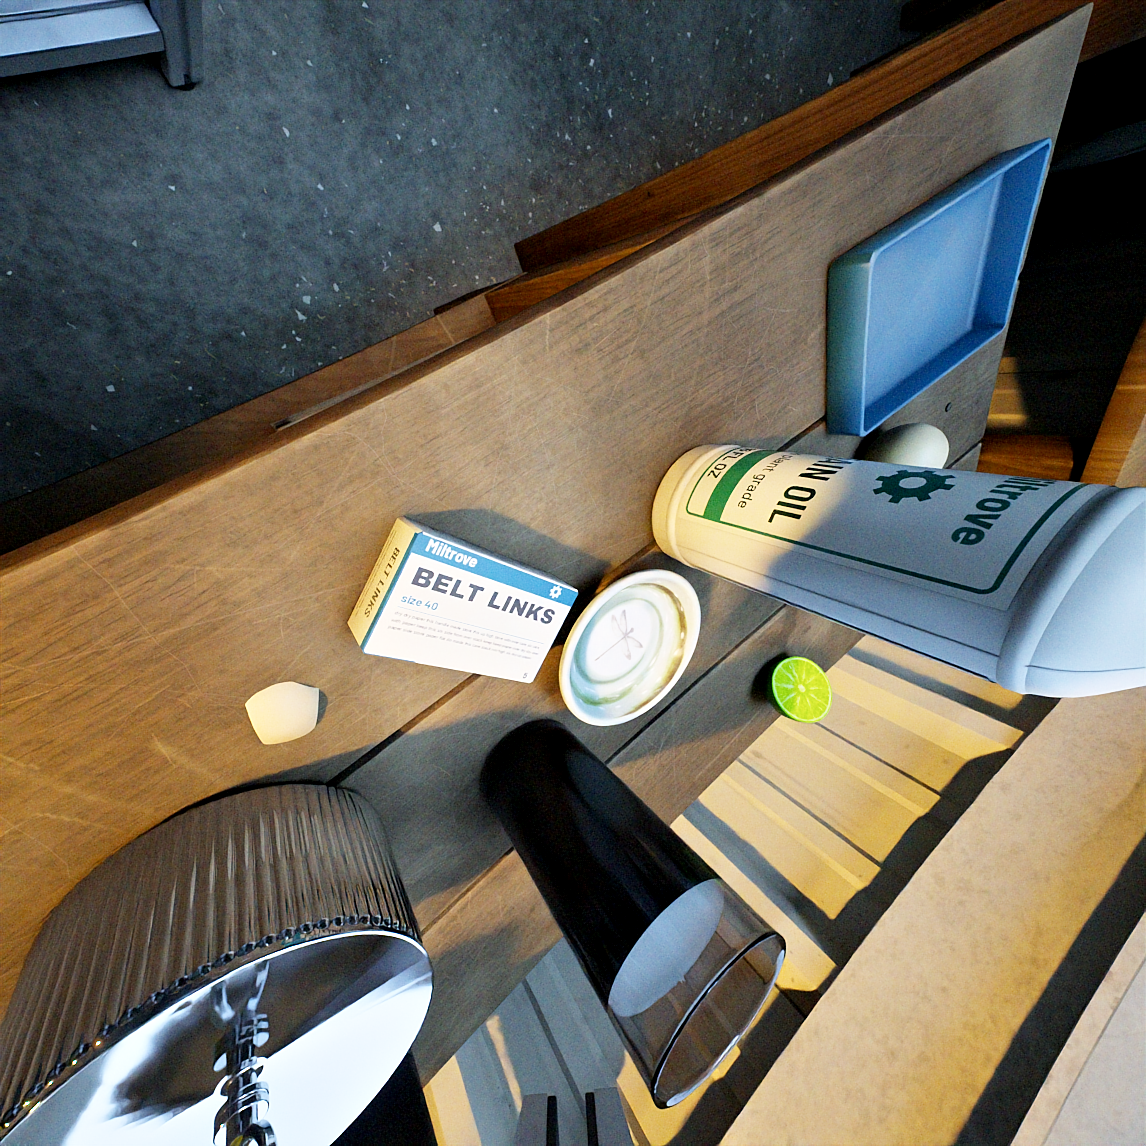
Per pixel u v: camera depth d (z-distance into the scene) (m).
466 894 0.288
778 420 0.282
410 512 0.184
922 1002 0.288
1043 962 0.286
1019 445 0.527
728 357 0.243
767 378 0.264
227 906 0.146
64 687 0.149
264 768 0.191
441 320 0.697
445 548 0.170
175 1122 0.145
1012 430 0.647
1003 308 0.331
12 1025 0.139
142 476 0.588
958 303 0.330
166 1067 0.134
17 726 0.147
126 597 0.148
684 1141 0.296
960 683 0.436
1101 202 1.037
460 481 0.190
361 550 0.179
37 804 0.157
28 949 0.172
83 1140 0.129
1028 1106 0.254
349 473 0.167
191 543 0.151
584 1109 0.317
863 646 0.494
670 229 0.456
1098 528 0.133
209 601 0.159
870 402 0.319
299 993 0.150
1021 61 0.277
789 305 0.253
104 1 0.514
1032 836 0.326
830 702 0.378
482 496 0.197
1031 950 0.291
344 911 0.154
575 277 0.544
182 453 0.598
